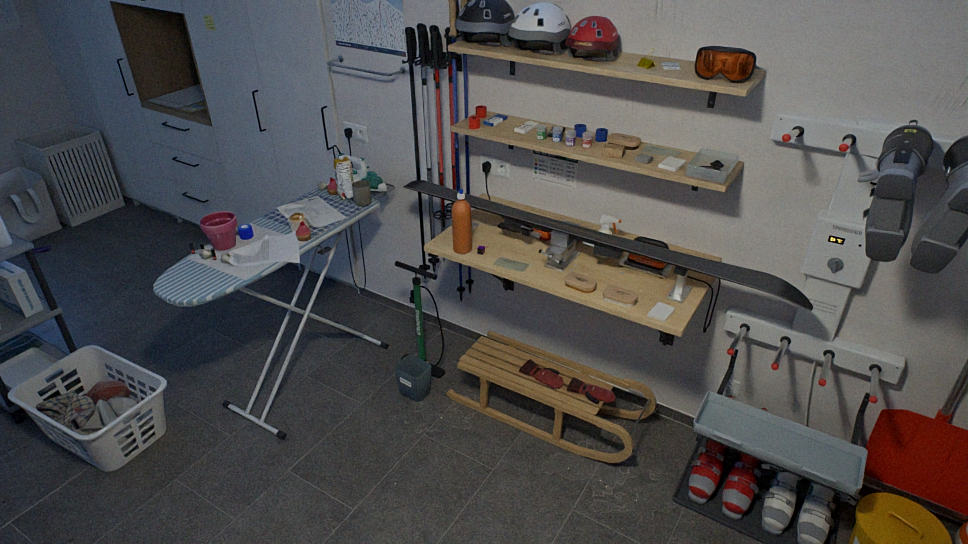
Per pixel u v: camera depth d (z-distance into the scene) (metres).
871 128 1.982
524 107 2.674
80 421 2.821
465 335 3.530
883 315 2.278
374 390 3.188
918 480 2.422
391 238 3.506
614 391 3.121
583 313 3.013
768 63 2.105
